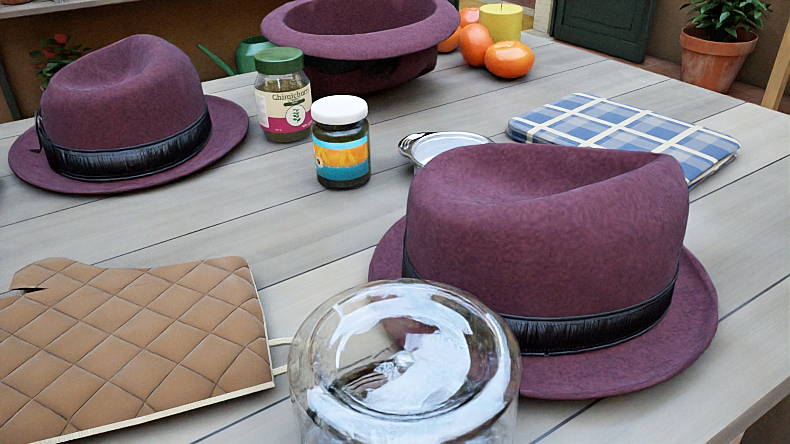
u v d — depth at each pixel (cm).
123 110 59.9
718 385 39.2
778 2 272.8
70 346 39.8
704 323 42.7
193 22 244.6
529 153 45.6
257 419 37.5
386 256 51.0
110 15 226.8
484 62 88.9
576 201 37.7
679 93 82.9
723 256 51.0
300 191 61.6
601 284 38.4
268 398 38.9
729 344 42.3
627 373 39.3
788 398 77.3
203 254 52.5
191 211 58.6
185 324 41.4
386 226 55.8
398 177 63.8
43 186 61.2
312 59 75.6
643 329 42.4
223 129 74.2
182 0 238.5
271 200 60.2
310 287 48.4
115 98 59.3
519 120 71.4
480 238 37.6
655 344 41.9
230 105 78.6
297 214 57.9
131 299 43.7
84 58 66.0
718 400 38.2
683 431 36.2
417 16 86.7
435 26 74.9
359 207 58.8
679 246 41.5
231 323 41.4
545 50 100.3
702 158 62.3
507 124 75.0
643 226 38.5
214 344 39.8
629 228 38.0
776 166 64.5
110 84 67.7
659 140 65.8
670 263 41.0
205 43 251.0
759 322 44.1
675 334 42.6
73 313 42.4
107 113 59.5
